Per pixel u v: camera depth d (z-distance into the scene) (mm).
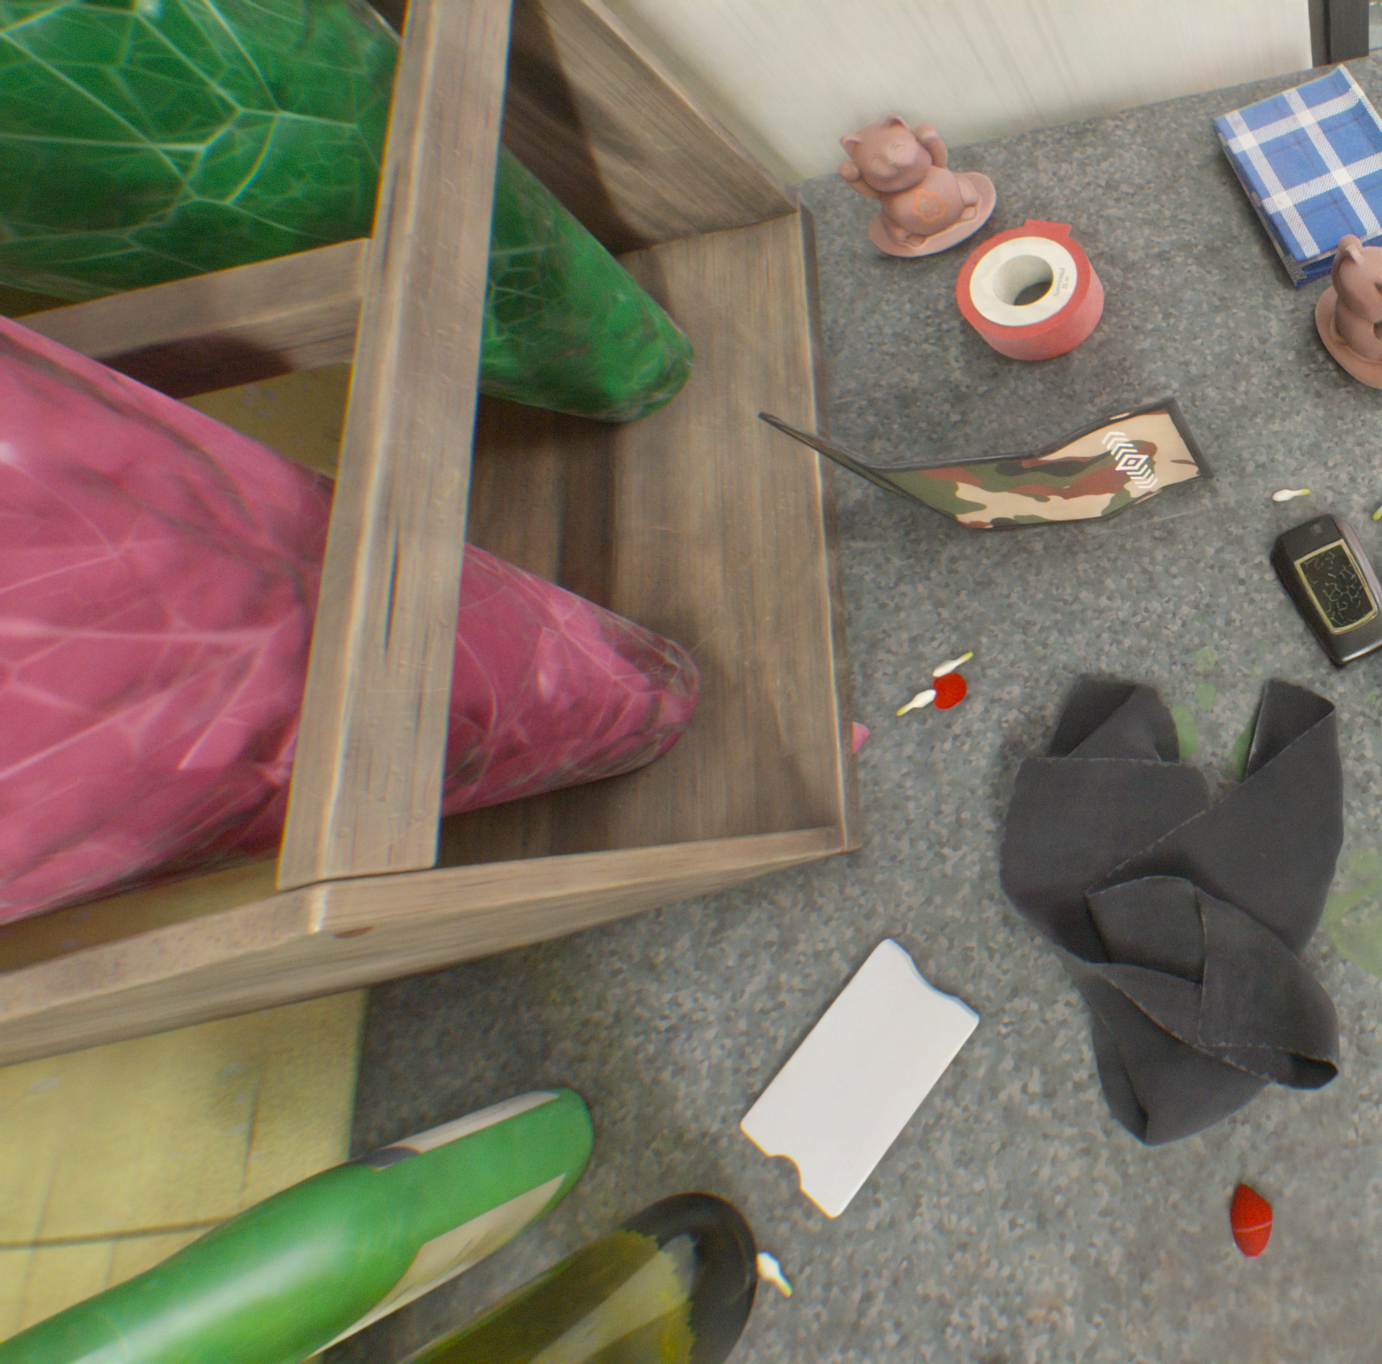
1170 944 336
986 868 359
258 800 208
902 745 378
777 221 465
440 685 211
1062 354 447
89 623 167
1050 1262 311
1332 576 386
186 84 219
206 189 235
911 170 418
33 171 209
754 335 439
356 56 258
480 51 279
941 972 346
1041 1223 315
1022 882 333
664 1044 339
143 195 227
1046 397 438
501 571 282
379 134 265
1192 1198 317
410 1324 309
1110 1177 320
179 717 185
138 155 220
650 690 340
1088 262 437
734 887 359
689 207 442
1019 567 406
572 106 376
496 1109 307
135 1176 278
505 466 416
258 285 230
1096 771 351
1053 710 382
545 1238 317
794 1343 305
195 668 185
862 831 365
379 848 188
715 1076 335
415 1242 263
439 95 258
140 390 195
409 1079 337
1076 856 341
